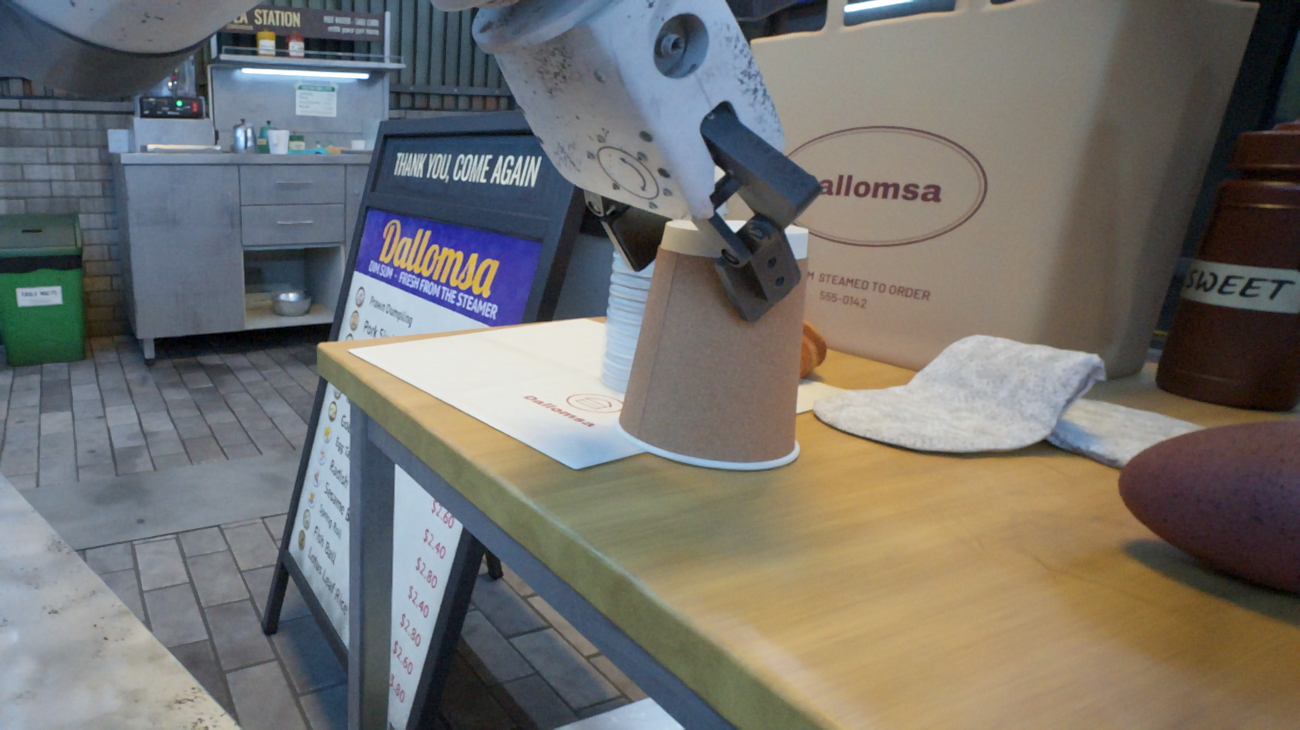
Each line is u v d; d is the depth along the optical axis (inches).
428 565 36.91
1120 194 17.49
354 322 49.29
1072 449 14.70
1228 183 17.30
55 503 76.08
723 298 13.38
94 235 137.42
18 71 9.12
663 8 9.60
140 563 65.44
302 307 133.44
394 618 39.20
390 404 17.78
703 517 12.09
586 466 13.89
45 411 102.46
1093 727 7.73
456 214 38.53
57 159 131.71
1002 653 8.86
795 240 13.20
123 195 118.16
